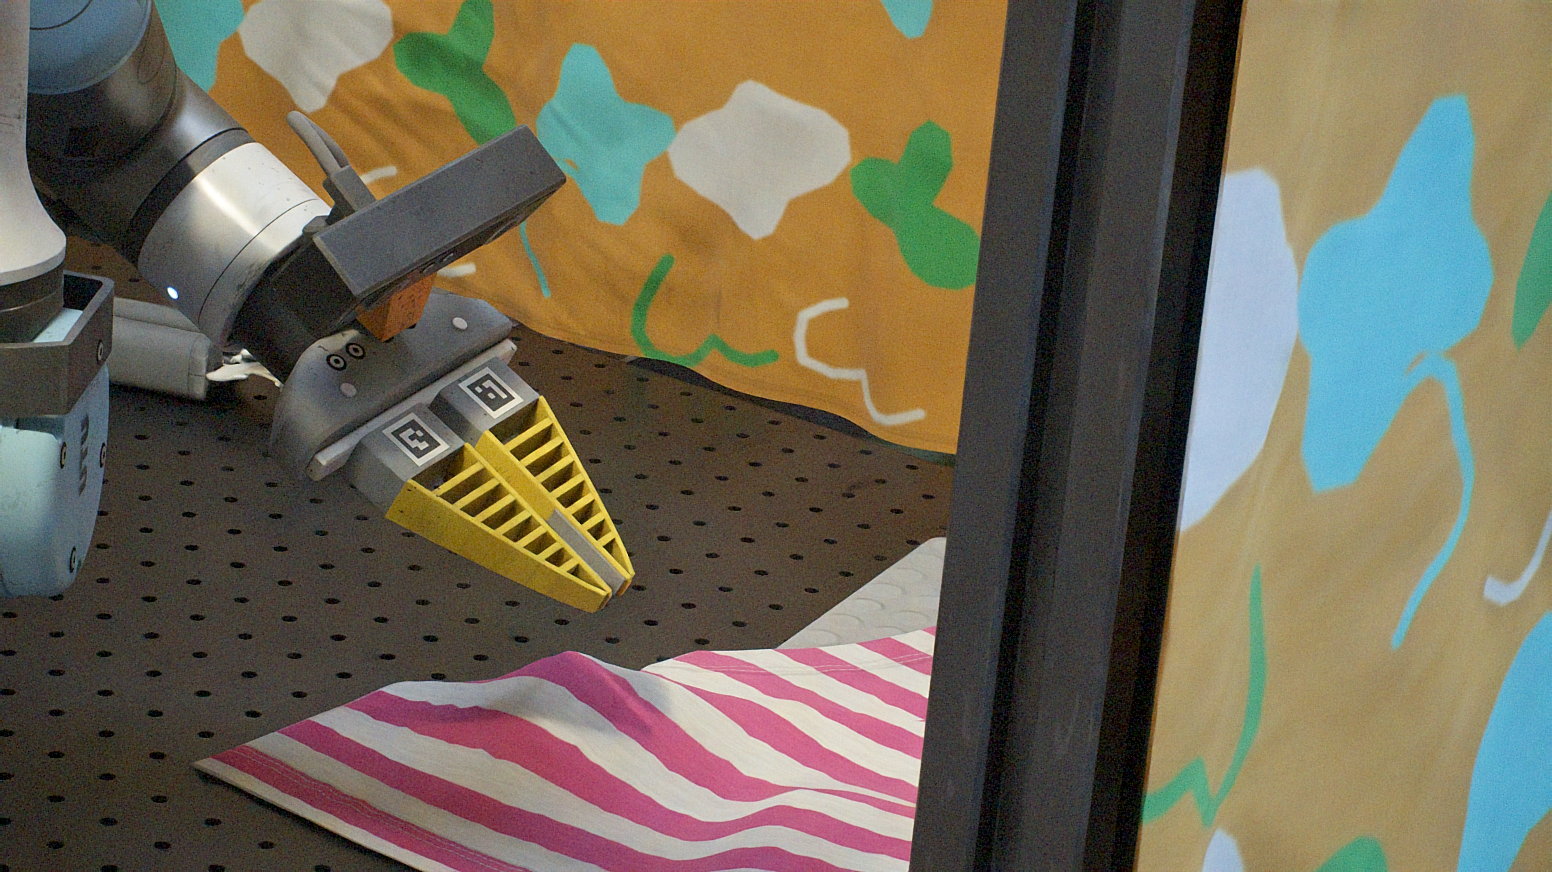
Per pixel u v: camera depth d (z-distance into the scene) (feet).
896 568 5.340
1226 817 2.726
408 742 4.664
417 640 4.993
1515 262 2.801
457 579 5.194
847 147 5.799
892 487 5.662
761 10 5.811
